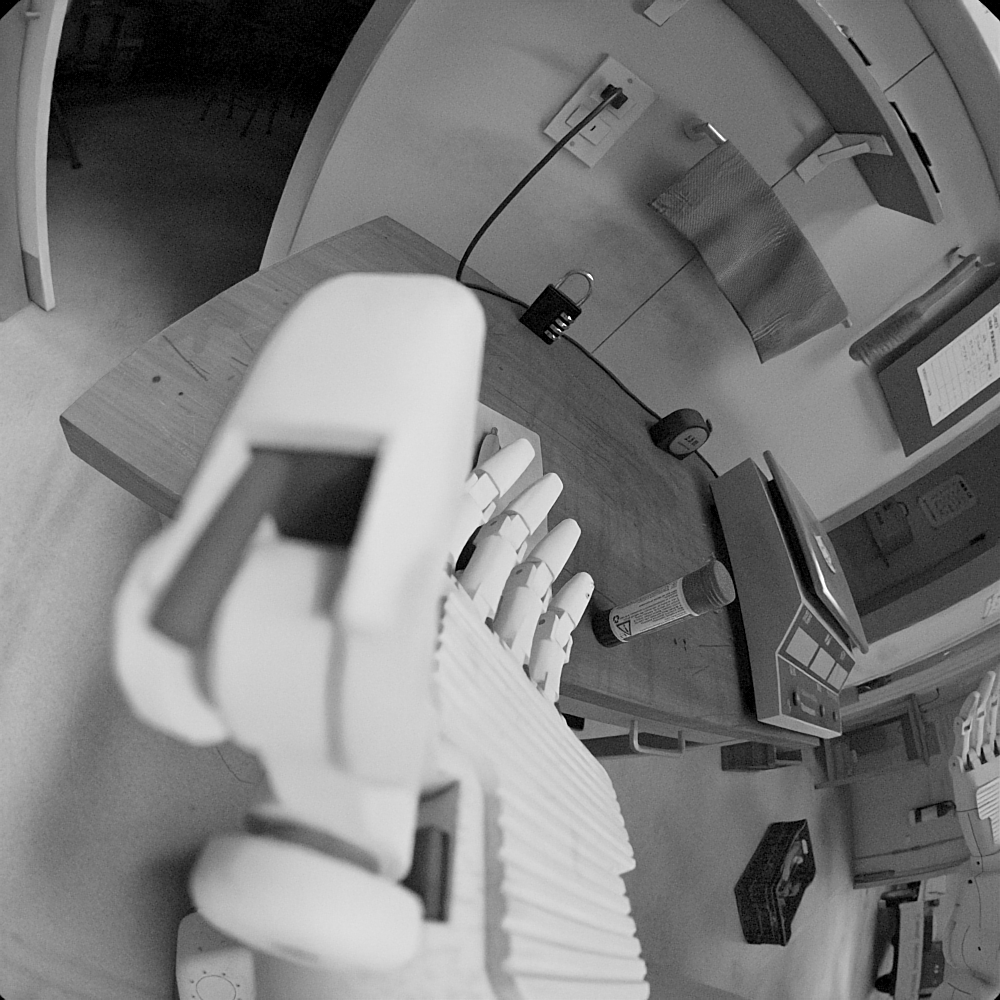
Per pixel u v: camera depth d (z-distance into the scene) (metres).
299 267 0.257
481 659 0.057
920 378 0.372
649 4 0.173
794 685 0.329
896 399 0.412
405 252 0.369
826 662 0.382
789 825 1.304
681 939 0.807
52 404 0.579
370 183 0.372
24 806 0.246
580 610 0.150
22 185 0.309
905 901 1.533
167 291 0.928
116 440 0.127
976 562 0.756
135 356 0.147
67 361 0.634
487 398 0.312
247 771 0.573
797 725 0.326
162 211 1.033
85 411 0.120
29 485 0.492
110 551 0.588
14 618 0.387
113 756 0.421
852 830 2.093
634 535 0.344
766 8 0.120
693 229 0.324
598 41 0.219
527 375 0.374
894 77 0.129
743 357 0.471
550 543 0.152
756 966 0.839
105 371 0.709
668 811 1.107
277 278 0.237
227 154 1.498
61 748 0.356
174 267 0.979
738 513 0.452
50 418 0.568
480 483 0.132
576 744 0.075
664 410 0.565
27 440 0.511
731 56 0.196
